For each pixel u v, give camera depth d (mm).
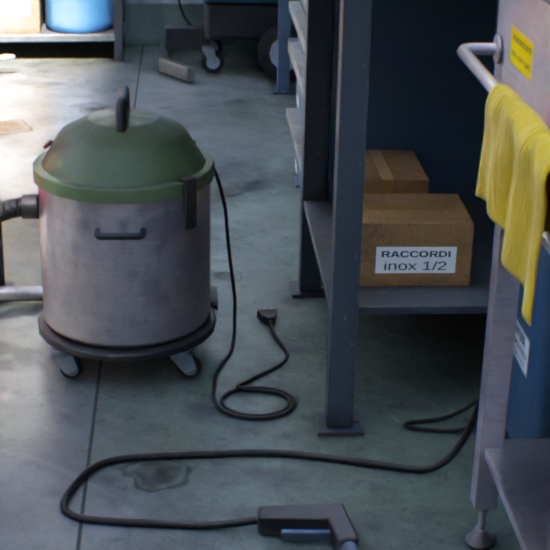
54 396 2457
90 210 2364
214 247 3174
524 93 1603
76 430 2341
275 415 2397
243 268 3056
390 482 2203
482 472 1971
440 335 2742
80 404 2431
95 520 2060
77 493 2148
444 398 2484
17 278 2972
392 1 2784
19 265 3044
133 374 2548
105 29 4913
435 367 2604
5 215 2495
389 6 2788
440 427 2380
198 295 2513
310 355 2643
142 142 2377
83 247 2394
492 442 1952
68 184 2359
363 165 2178
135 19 5136
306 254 2887
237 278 3000
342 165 2176
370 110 2871
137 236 2340
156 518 2086
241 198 3505
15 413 2392
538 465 1912
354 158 2173
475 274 2474
